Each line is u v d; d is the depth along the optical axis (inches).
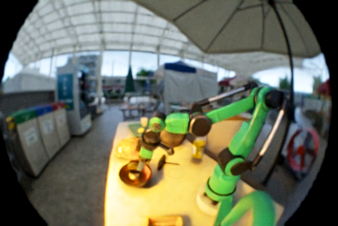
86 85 91.95
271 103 6.22
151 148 9.83
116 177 14.94
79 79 83.35
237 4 33.49
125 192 12.05
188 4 38.19
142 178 14.60
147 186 13.94
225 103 209.69
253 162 6.95
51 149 37.85
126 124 46.04
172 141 24.63
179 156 23.25
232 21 49.00
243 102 8.51
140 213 8.81
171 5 37.83
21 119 15.35
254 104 8.32
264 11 26.60
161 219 7.74
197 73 166.75
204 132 8.27
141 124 46.48
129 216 8.05
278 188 18.97
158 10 39.96
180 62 194.02
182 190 13.23
